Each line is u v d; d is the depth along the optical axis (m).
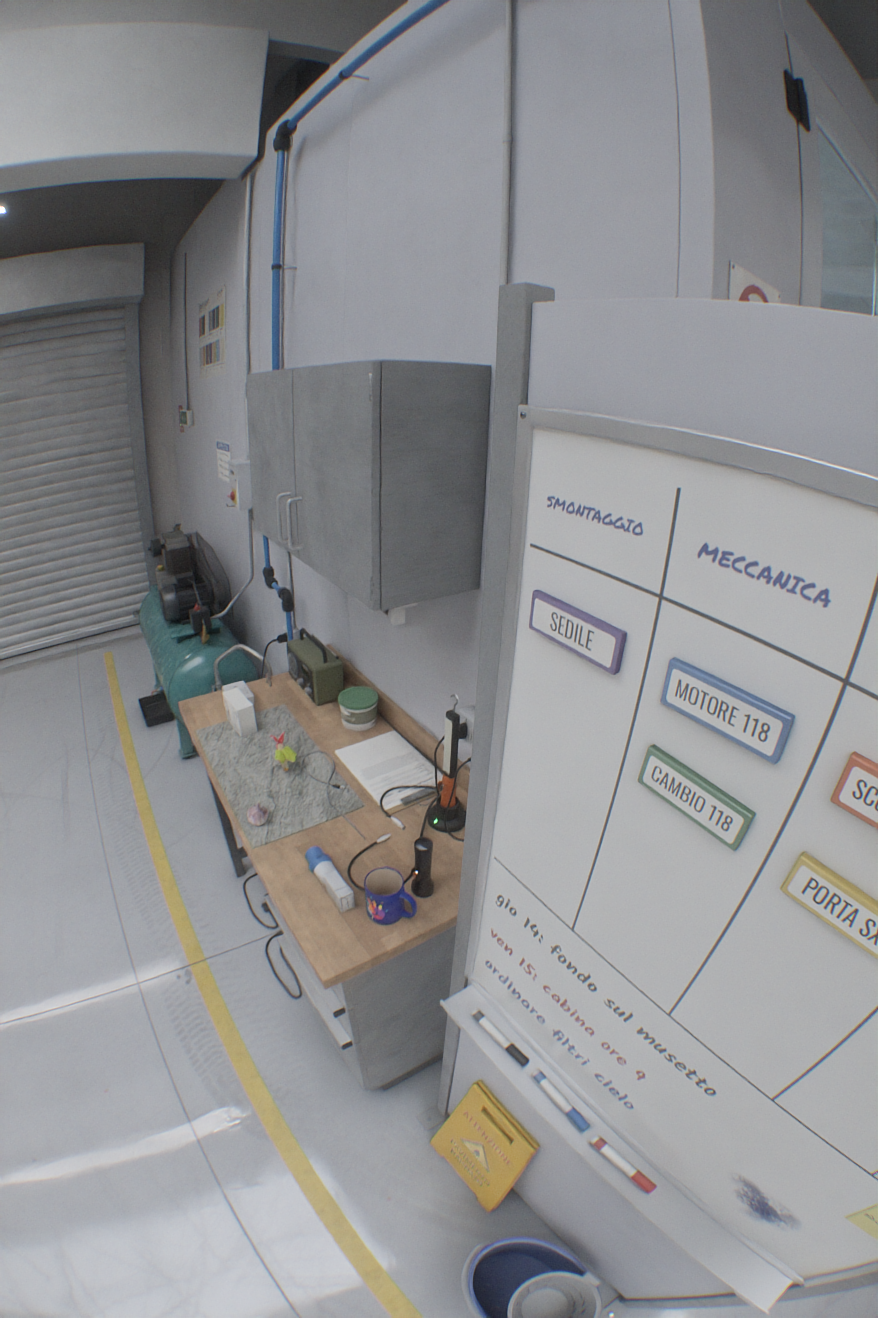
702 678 0.390
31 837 2.254
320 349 1.622
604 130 0.627
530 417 0.474
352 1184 1.141
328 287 1.487
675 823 0.451
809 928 0.346
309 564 1.351
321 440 1.135
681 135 0.536
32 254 2.522
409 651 1.602
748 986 0.403
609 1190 0.690
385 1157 1.232
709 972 0.441
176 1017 1.596
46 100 1.039
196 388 3.165
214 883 2.188
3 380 3.051
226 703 1.697
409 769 1.569
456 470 1.090
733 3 0.386
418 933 1.082
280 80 2.439
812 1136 0.335
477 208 0.916
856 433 0.263
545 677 0.555
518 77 0.693
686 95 0.491
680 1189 0.505
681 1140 0.502
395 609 1.221
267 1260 0.875
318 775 1.528
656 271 0.678
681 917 0.463
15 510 3.505
